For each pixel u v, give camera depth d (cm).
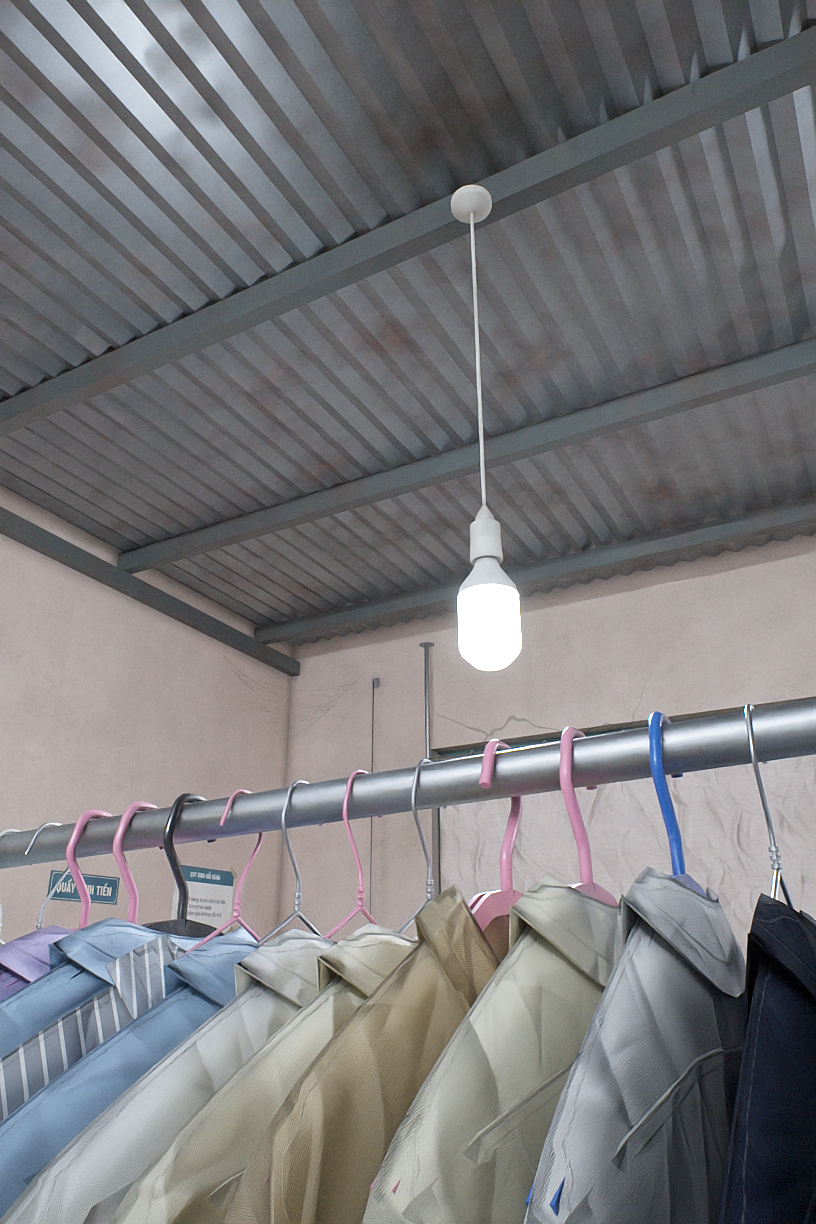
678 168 156.7
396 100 144.9
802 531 278.7
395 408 221.4
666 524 274.7
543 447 222.6
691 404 205.9
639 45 136.4
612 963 41.2
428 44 136.9
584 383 211.5
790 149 152.6
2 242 172.5
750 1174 22.5
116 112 147.8
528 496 261.7
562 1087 33.1
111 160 156.6
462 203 139.8
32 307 188.2
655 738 44.1
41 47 137.3
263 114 148.0
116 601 289.3
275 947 43.7
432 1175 25.7
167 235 170.7
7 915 232.5
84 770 264.1
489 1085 29.5
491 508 265.6
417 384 211.3
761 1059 26.9
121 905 266.4
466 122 148.9
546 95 143.8
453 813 300.2
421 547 290.8
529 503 264.5
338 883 322.7
